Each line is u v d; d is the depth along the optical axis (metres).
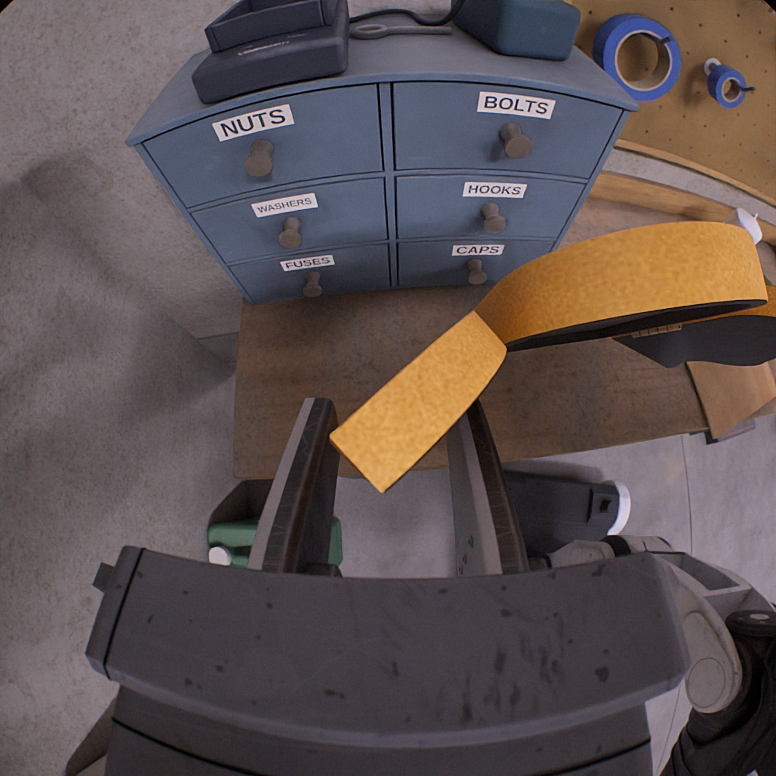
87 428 0.498
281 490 0.072
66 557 0.387
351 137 0.218
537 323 0.088
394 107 0.194
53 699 0.229
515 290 0.094
